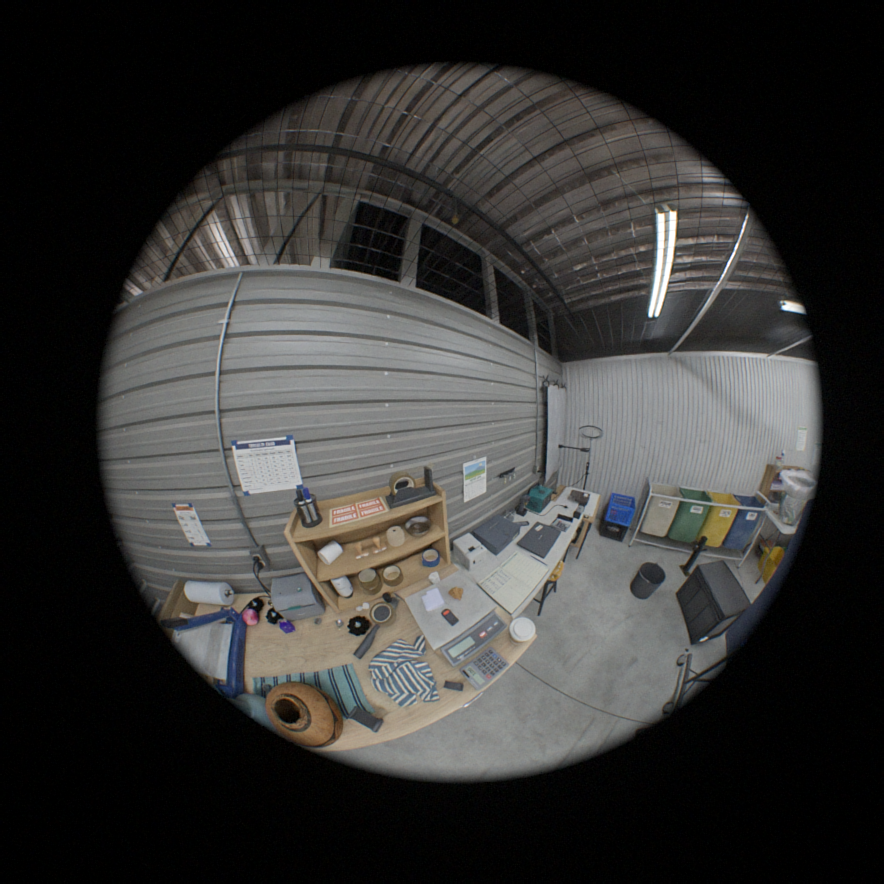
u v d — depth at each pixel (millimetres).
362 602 408
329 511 477
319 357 499
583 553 1295
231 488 260
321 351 500
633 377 1412
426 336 794
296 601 247
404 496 587
